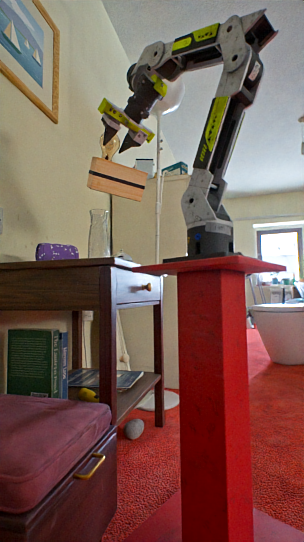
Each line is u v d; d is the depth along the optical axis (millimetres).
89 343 1448
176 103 1637
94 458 511
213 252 518
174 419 1177
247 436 535
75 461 462
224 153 584
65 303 729
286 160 3802
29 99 1070
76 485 452
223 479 472
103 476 541
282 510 676
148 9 1764
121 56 2002
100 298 697
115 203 1720
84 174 1452
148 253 1643
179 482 782
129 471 834
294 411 1240
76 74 1408
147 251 1646
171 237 1612
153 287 1048
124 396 881
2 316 918
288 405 1307
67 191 1299
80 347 1239
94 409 562
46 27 1176
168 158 3362
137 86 725
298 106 2703
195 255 503
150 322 1615
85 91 1490
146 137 801
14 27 1000
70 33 1366
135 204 1684
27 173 1050
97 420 535
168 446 969
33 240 1070
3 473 373
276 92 2510
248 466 531
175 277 1592
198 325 518
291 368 1946
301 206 4949
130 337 1641
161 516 648
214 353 493
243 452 519
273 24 1874
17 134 1008
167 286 1601
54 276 743
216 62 601
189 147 3429
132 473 825
